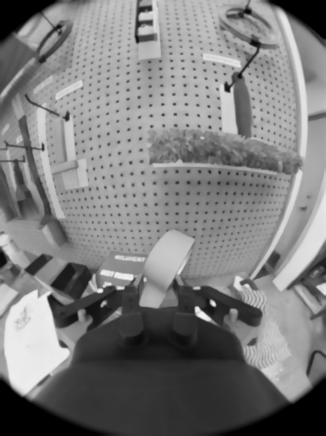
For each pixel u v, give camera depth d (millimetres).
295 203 696
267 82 94
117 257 250
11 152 161
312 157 425
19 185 171
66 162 164
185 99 144
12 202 203
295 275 519
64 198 237
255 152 123
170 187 221
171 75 121
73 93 125
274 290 672
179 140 127
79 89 122
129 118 166
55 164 197
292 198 223
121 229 269
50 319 138
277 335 93
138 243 286
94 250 312
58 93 116
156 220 254
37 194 233
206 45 75
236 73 80
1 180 151
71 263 328
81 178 214
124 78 122
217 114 153
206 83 124
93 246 304
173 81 127
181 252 108
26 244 376
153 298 136
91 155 193
